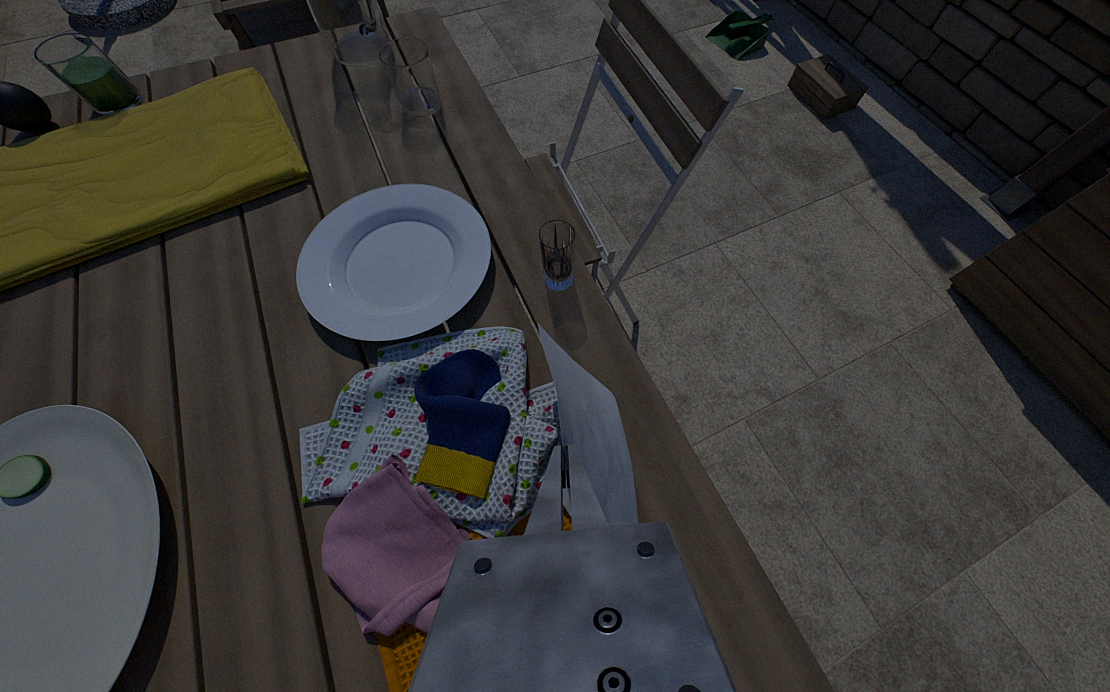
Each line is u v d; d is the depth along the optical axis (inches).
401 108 29.19
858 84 71.43
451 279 22.74
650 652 4.21
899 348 54.60
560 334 22.05
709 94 26.06
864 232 62.70
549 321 22.36
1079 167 59.52
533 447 17.96
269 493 18.41
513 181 26.55
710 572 17.52
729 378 52.26
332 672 15.82
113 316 21.88
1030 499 46.95
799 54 81.11
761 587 17.33
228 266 23.35
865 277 59.24
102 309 22.04
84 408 18.69
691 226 62.41
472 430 18.31
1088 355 47.53
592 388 18.13
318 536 17.74
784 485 46.97
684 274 58.73
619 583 5.11
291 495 18.47
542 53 79.33
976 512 46.23
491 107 29.46
